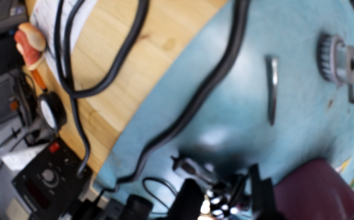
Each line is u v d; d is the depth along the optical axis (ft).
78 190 0.430
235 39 0.171
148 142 0.340
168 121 0.294
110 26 0.232
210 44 0.205
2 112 0.318
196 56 0.220
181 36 0.217
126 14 0.214
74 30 0.249
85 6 0.212
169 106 0.277
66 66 0.285
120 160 0.420
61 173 0.420
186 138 0.304
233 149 0.288
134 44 0.242
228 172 0.326
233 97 0.236
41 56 0.273
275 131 0.241
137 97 0.296
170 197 0.464
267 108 0.226
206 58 0.218
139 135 0.336
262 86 0.211
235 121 0.256
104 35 0.244
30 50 0.200
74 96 0.294
